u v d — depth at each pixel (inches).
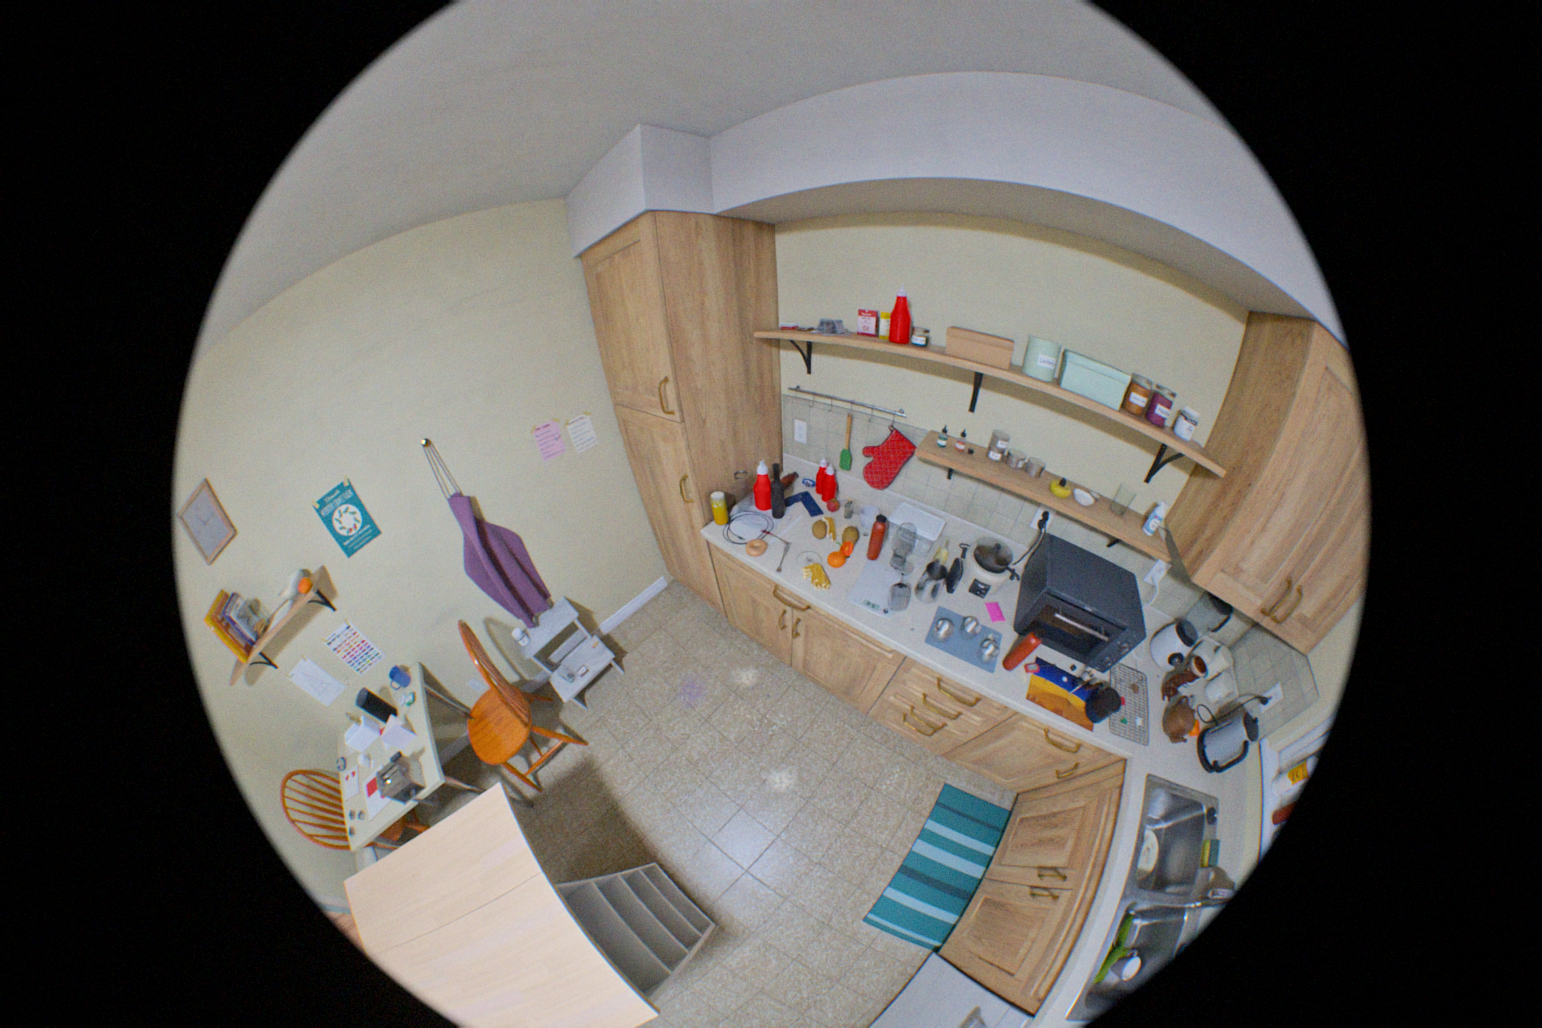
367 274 13.52
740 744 55.04
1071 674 27.28
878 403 47.27
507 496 46.44
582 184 27.12
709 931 21.98
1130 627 21.29
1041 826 23.63
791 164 22.10
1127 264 14.62
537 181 22.37
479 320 31.49
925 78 9.50
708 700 62.92
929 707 37.19
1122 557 29.39
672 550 73.23
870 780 47.25
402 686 29.38
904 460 46.81
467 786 26.33
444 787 34.21
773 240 40.80
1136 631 20.66
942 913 22.94
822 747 53.79
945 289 31.50
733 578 58.34
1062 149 8.01
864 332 39.28
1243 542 9.43
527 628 54.83
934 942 18.45
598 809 41.47
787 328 44.95
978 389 35.76
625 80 9.85
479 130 8.01
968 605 38.75
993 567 37.12
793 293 45.38
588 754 50.67
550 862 29.88
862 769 49.26
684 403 42.35
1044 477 32.75
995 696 28.51
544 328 40.78
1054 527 36.24
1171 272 10.92
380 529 27.44
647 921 18.05
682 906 26.78
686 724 58.32
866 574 43.99
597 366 51.83
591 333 47.96
